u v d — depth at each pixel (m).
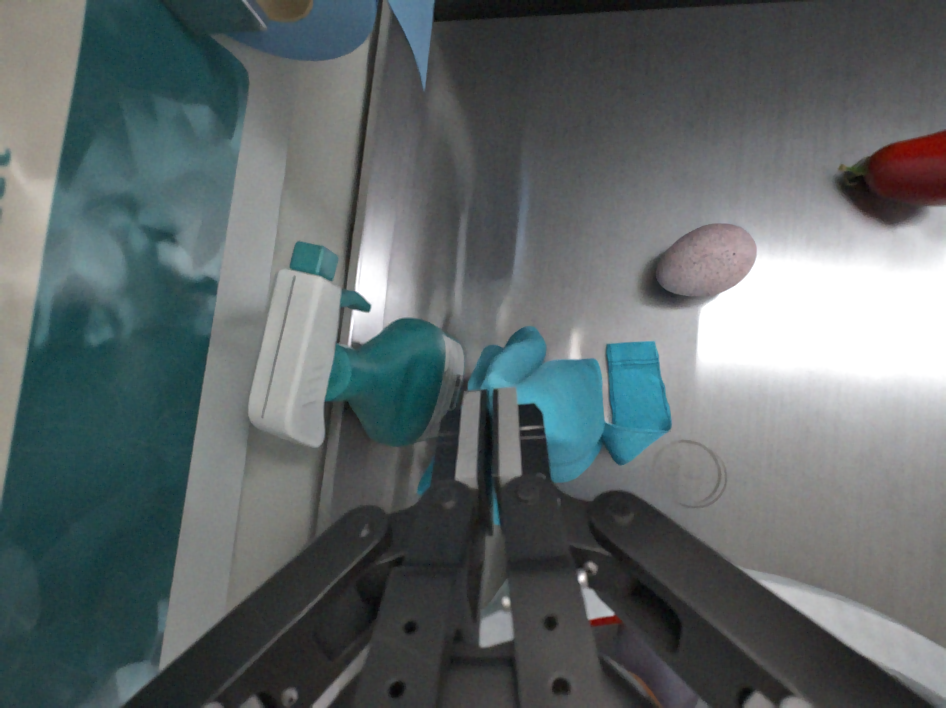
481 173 0.483
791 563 0.400
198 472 0.268
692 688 0.087
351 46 0.228
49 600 0.159
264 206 0.302
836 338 0.407
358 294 0.258
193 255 0.207
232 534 0.302
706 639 0.077
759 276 0.423
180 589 0.263
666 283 0.406
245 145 0.280
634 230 0.448
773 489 0.407
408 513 0.108
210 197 0.213
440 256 0.484
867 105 0.417
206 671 0.080
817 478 0.401
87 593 0.173
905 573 0.383
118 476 0.180
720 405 0.421
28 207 0.141
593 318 0.449
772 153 0.429
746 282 0.425
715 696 0.082
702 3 0.531
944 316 0.392
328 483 0.414
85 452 0.166
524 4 0.559
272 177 0.307
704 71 0.447
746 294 0.424
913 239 0.401
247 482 0.336
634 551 0.087
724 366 0.423
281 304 0.213
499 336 0.466
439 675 0.069
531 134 0.476
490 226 0.476
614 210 0.453
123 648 0.193
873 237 0.407
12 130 0.135
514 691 0.071
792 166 0.425
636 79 0.459
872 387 0.399
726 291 0.427
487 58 0.492
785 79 0.432
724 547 0.411
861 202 0.411
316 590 0.089
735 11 0.445
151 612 0.206
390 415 0.326
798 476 0.404
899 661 0.155
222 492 0.289
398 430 0.348
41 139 0.142
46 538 0.156
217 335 0.272
